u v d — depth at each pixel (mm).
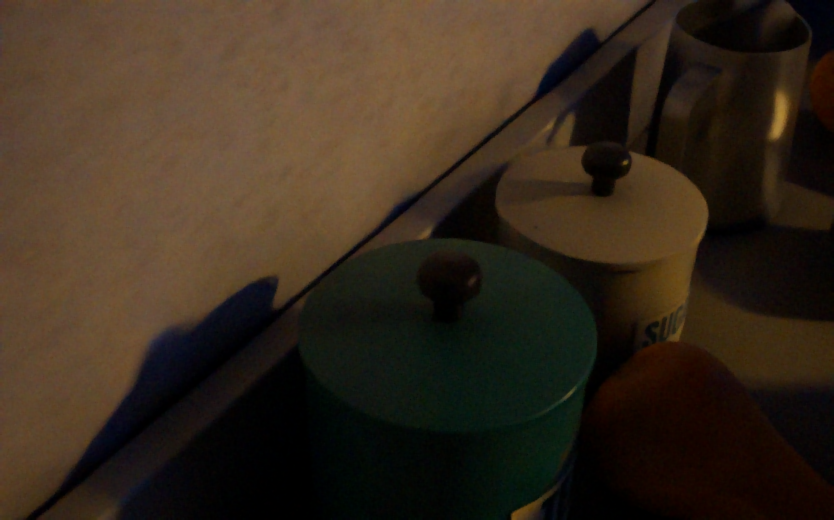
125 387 366
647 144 618
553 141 565
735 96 557
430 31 463
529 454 348
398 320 364
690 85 541
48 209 310
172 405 384
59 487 354
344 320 366
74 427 351
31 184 302
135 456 364
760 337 531
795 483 402
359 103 434
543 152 511
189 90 345
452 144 516
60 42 294
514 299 375
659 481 404
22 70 286
